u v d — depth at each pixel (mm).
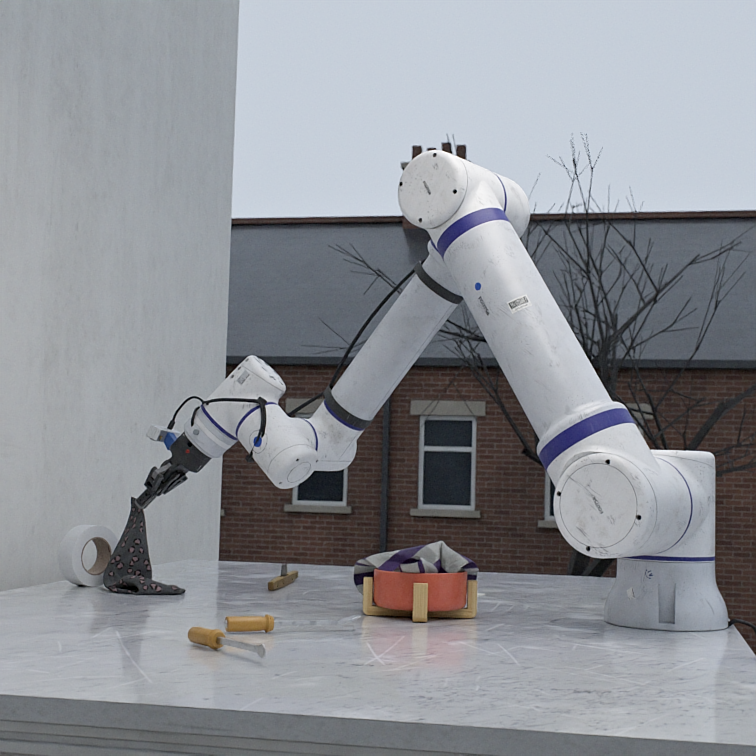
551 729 1144
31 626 1777
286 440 2258
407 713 1202
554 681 1418
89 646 1594
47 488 2717
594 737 1126
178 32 3471
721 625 1963
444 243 2064
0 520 2515
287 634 1767
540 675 1459
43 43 2677
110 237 3032
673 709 1263
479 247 2020
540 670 1497
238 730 1193
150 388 3295
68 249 2806
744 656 1669
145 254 3252
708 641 1818
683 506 1898
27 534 2629
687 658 1635
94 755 1230
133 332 3179
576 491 1852
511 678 1431
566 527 1857
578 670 1505
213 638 1585
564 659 1595
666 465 1929
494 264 2005
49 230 2714
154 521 3333
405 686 1357
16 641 1622
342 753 1181
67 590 2310
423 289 2264
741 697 1345
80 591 2298
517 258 2015
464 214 2044
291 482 2284
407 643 1706
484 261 2011
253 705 1222
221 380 3868
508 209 2160
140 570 2367
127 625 1819
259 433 2270
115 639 1666
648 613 1944
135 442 3199
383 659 1551
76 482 2859
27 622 1822
